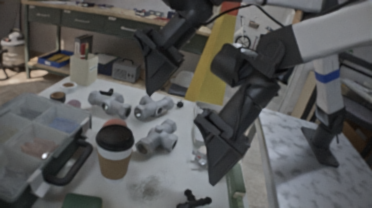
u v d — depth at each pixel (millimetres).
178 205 346
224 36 1357
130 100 677
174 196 380
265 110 760
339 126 512
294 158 514
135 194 363
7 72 2075
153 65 397
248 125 323
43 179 302
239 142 322
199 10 385
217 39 1353
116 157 330
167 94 2026
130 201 347
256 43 6871
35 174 269
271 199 405
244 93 328
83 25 1769
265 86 322
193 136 575
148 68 399
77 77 678
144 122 583
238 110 322
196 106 732
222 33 1346
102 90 694
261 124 654
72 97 608
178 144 529
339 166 516
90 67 674
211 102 1523
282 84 4190
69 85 654
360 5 210
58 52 2357
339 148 613
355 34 222
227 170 338
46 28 2472
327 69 457
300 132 659
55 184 302
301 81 2443
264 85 323
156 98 731
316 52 256
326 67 454
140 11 1705
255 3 389
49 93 595
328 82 472
